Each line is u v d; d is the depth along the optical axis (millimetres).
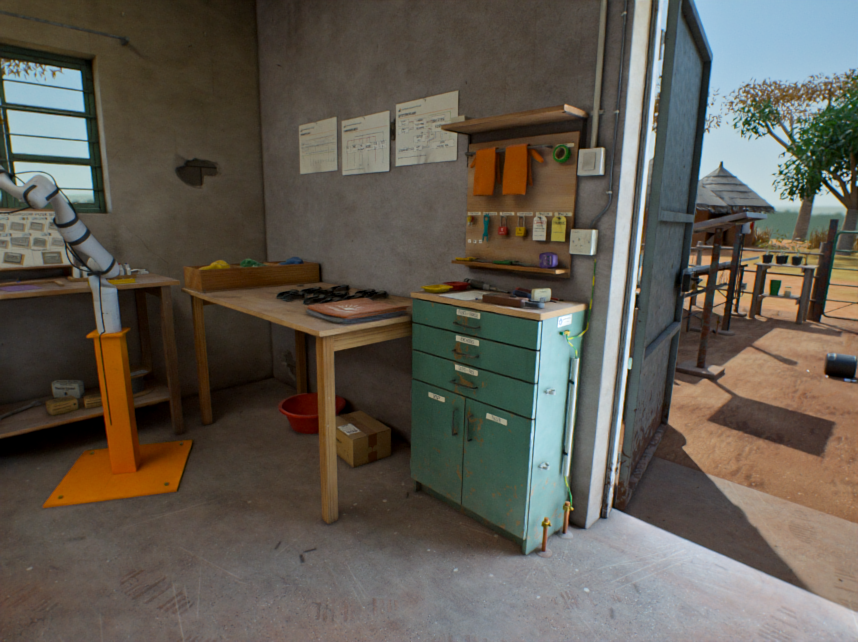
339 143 2694
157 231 2946
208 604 1501
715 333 5389
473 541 1832
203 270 2483
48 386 2676
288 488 2171
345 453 2411
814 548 1796
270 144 3232
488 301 1725
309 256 3075
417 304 1954
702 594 1570
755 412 3129
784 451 2585
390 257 2517
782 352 4635
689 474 2341
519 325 1615
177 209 3005
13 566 1632
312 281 2950
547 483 1778
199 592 1549
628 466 1971
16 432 2222
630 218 1728
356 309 1922
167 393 2745
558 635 1411
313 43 2742
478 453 1828
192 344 3207
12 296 2043
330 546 1790
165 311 2528
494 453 1771
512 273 1991
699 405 3243
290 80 2957
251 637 1385
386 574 1652
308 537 1838
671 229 2232
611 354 1800
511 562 1719
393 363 2620
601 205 1682
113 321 2105
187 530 1859
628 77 1557
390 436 2467
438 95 2132
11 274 2485
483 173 1905
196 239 3116
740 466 2424
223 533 1848
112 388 2148
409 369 2532
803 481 2278
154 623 1421
